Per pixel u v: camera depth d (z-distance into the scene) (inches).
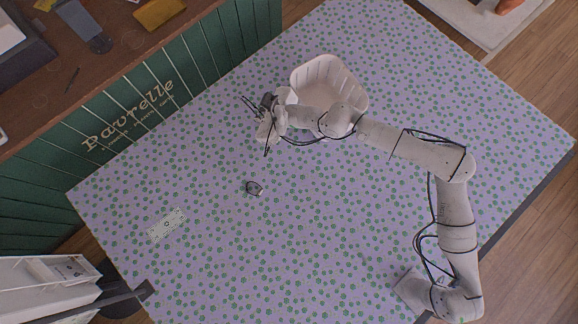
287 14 94.58
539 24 93.57
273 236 46.66
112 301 35.40
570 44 91.47
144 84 54.90
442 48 56.54
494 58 90.04
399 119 52.36
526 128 51.90
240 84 54.30
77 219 70.99
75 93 46.02
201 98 53.48
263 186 48.92
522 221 76.27
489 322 69.66
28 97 45.81
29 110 45.19
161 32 49.25
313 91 53.79
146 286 44.14
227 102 53.26
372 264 45.50
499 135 51.53
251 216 47.53
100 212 47.69
